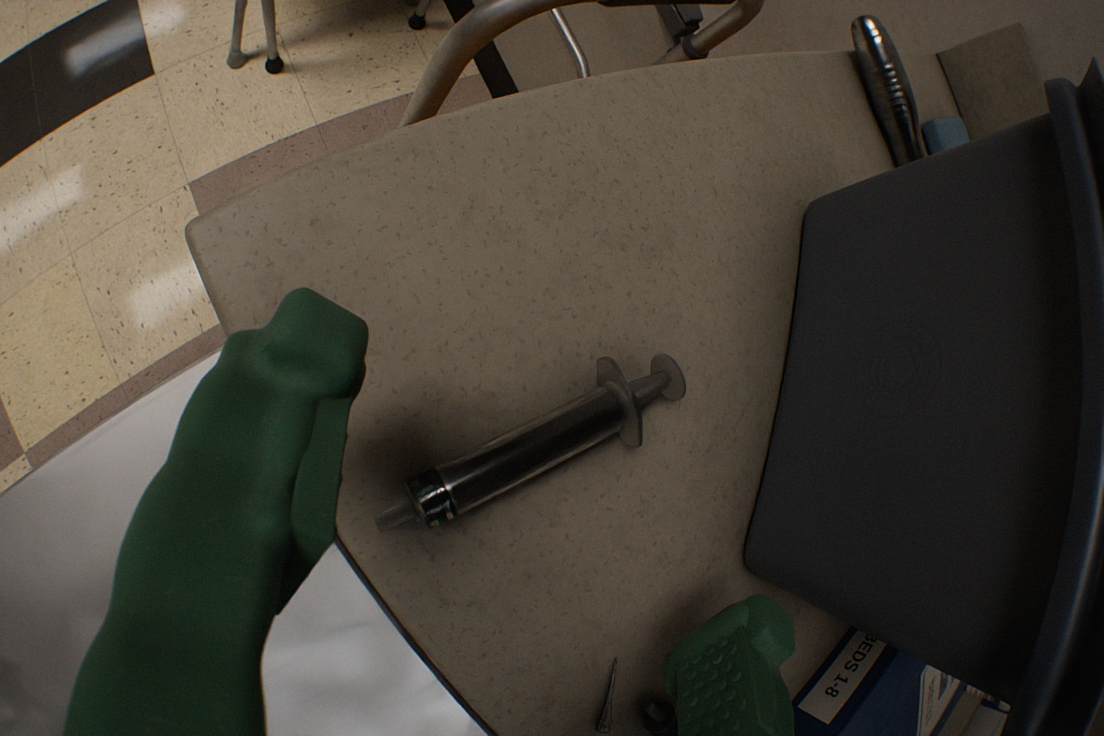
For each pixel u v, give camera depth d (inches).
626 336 6.05
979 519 3.78
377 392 4.75
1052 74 9.43
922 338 5.05
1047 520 3.02
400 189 4.79
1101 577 2.21
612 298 5.95
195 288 31.14
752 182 7.11
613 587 6.06
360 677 6.00
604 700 6.07
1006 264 4.04
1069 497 2.67
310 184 4.36
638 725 6.38
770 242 7.28
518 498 5.45
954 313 4.66
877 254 5.96
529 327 5.47
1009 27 9.54
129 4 25.06
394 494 4.84
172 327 30.38
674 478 6.45
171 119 28.92
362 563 4.71
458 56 10.92
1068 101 2.90
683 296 6.45
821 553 5.62
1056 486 3.02
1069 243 3.23
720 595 6.98
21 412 23.87
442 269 5.02
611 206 5.93
